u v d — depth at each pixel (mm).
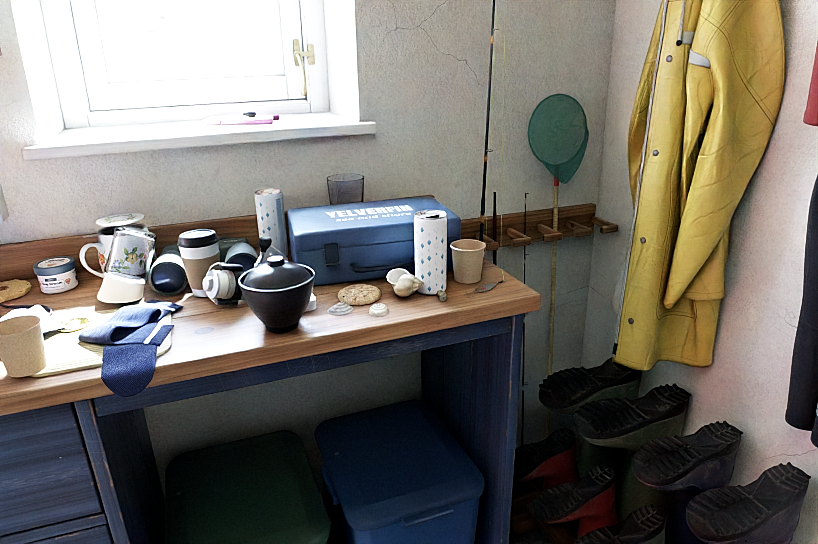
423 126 1267
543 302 1563
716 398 1237
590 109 1415
